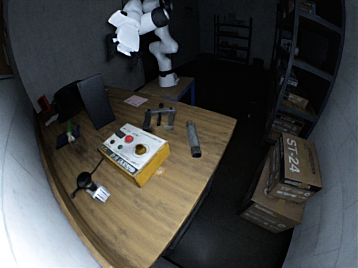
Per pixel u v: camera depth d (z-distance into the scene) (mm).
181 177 374
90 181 251
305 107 935
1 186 67
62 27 936
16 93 402
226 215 896
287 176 518
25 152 244
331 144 562
